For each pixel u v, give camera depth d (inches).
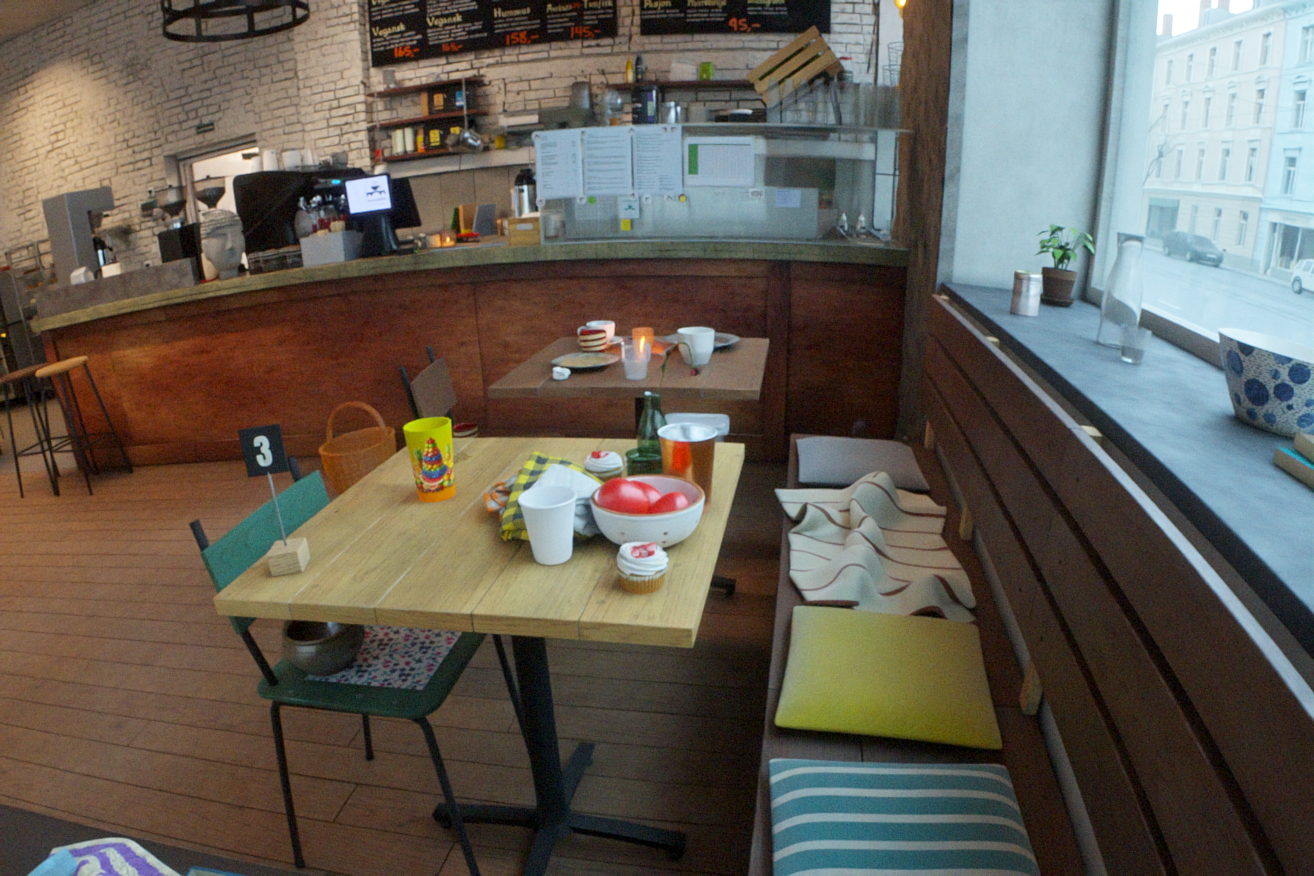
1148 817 29.84
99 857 22.99
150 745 75.98
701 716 80.26
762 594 101.26
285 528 55.03
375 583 40.93
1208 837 24.24
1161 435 37.71
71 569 115.66
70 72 202.33
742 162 114.70
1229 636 23.93
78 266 143.72
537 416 145.81
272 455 39.28
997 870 37.28
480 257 127.68
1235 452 36.22
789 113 198.01
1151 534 30.67
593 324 91.75
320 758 74.70
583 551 43.48
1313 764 18.57
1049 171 83.51
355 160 214.61
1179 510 32.17
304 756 74.92
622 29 190.07
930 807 41.26
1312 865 18.05
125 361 148.77
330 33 191.86
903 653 53.88
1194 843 25.20
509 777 72.65
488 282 132.51
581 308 133.30
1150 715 30.04
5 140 216.94
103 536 127.15
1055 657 43.00
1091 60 74.67
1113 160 79.34
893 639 55.40
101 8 189.20
